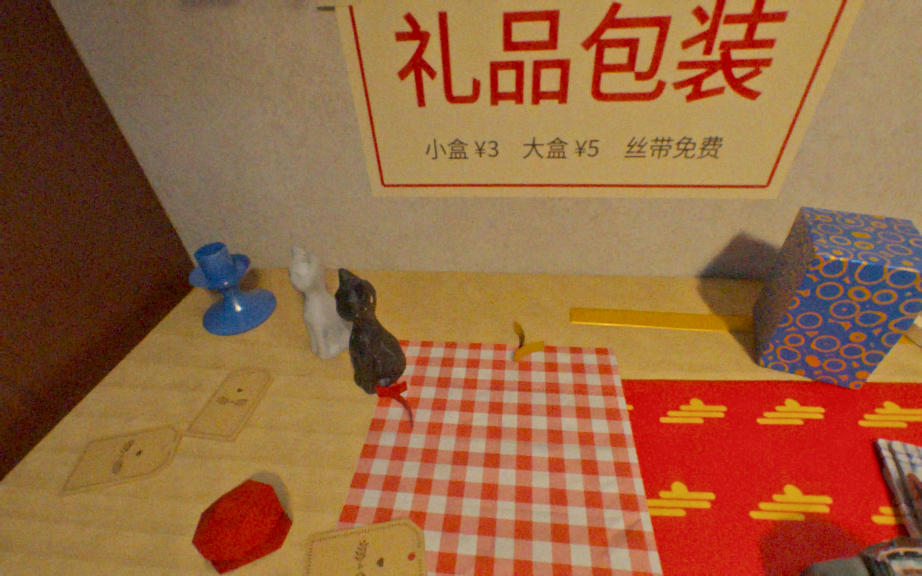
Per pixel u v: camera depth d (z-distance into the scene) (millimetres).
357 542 278
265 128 439
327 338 407
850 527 276
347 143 441
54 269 393
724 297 461
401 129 421
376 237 510
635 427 341
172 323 472
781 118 379
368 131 426
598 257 495
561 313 454
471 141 422
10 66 354
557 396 368
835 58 347
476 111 403
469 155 431
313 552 275
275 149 453
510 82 384
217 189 491
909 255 304
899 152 390
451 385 383
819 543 270
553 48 364
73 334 412
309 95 414
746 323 427
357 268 543
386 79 394
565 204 458
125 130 457
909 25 332
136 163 474
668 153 408
